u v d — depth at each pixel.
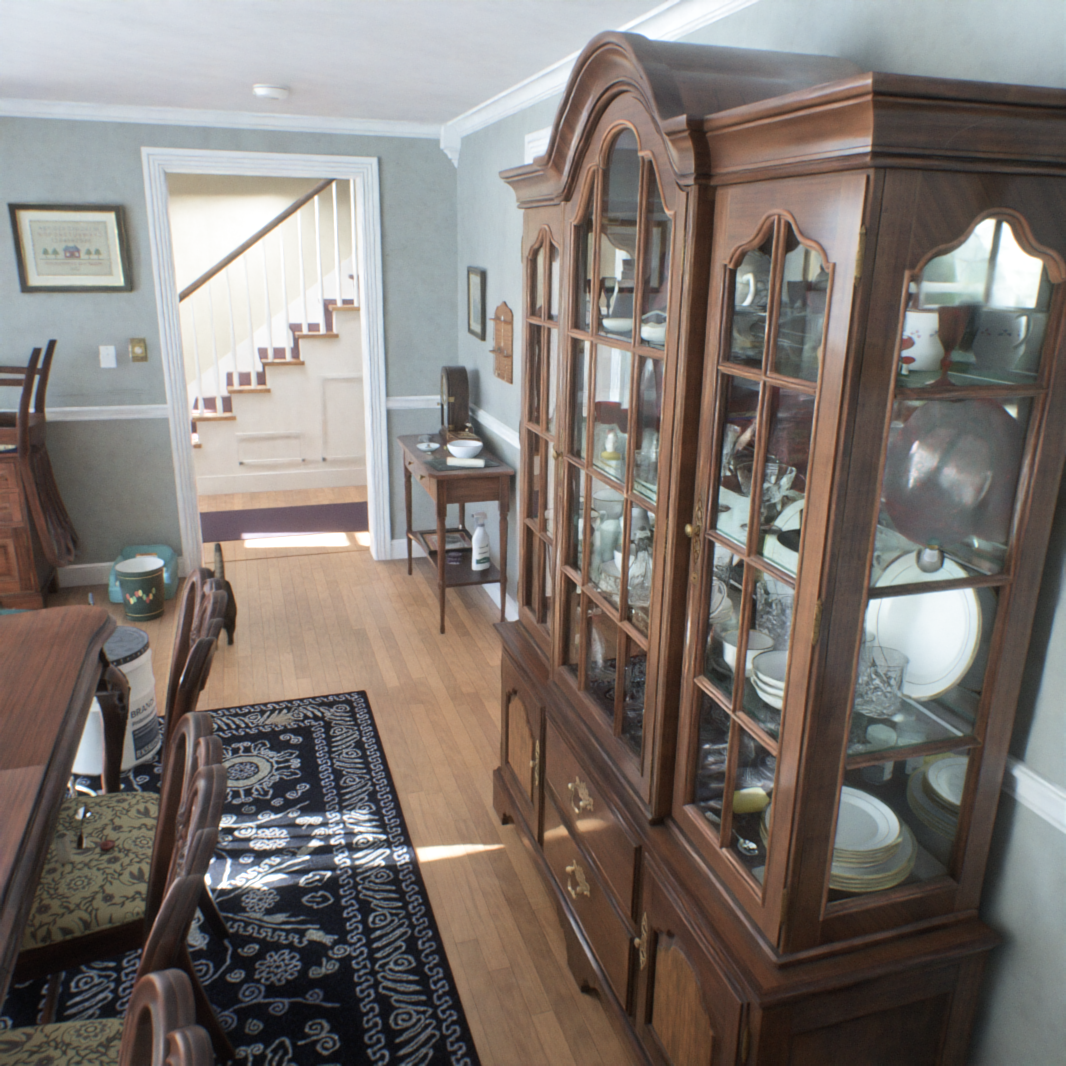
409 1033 2.056
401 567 5.061
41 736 1.781
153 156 4.256
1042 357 1.256
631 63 1.555
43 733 1.792
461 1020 2.095
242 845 2.690
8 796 1.587
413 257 4.763
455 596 4.653
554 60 2.994
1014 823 1.497
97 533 4.677
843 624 1.264
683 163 1.420
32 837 1.511
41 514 4.082
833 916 1.422
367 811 2.862
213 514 5.973
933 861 1.591
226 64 3.152
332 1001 2.140
